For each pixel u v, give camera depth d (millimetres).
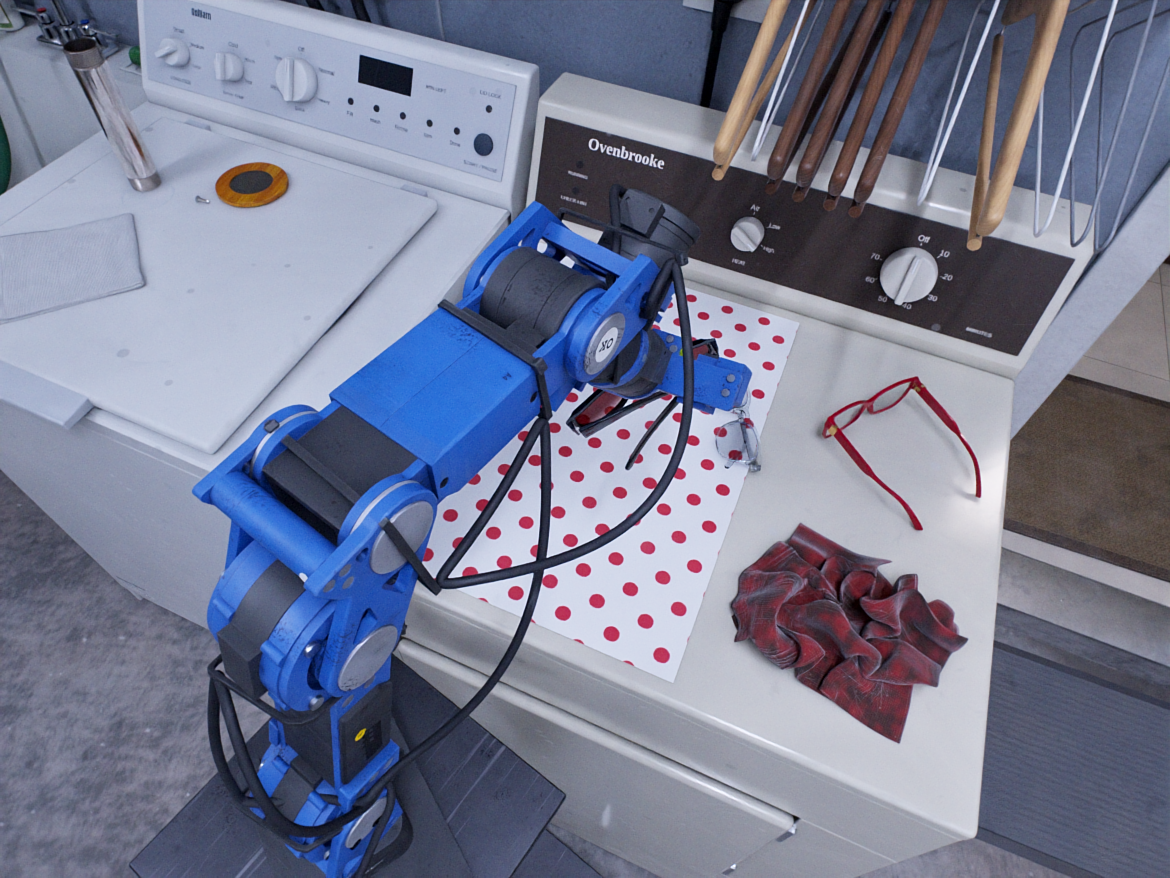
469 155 1061
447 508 769
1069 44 844
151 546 1171
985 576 745
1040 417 1938
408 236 1015
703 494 791
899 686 671
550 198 1015
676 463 390
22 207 1047
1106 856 1405
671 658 680
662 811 907
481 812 601
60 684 1537
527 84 997
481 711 906
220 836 583
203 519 939
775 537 764
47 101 1499
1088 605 1617
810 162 601
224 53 1110
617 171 961
